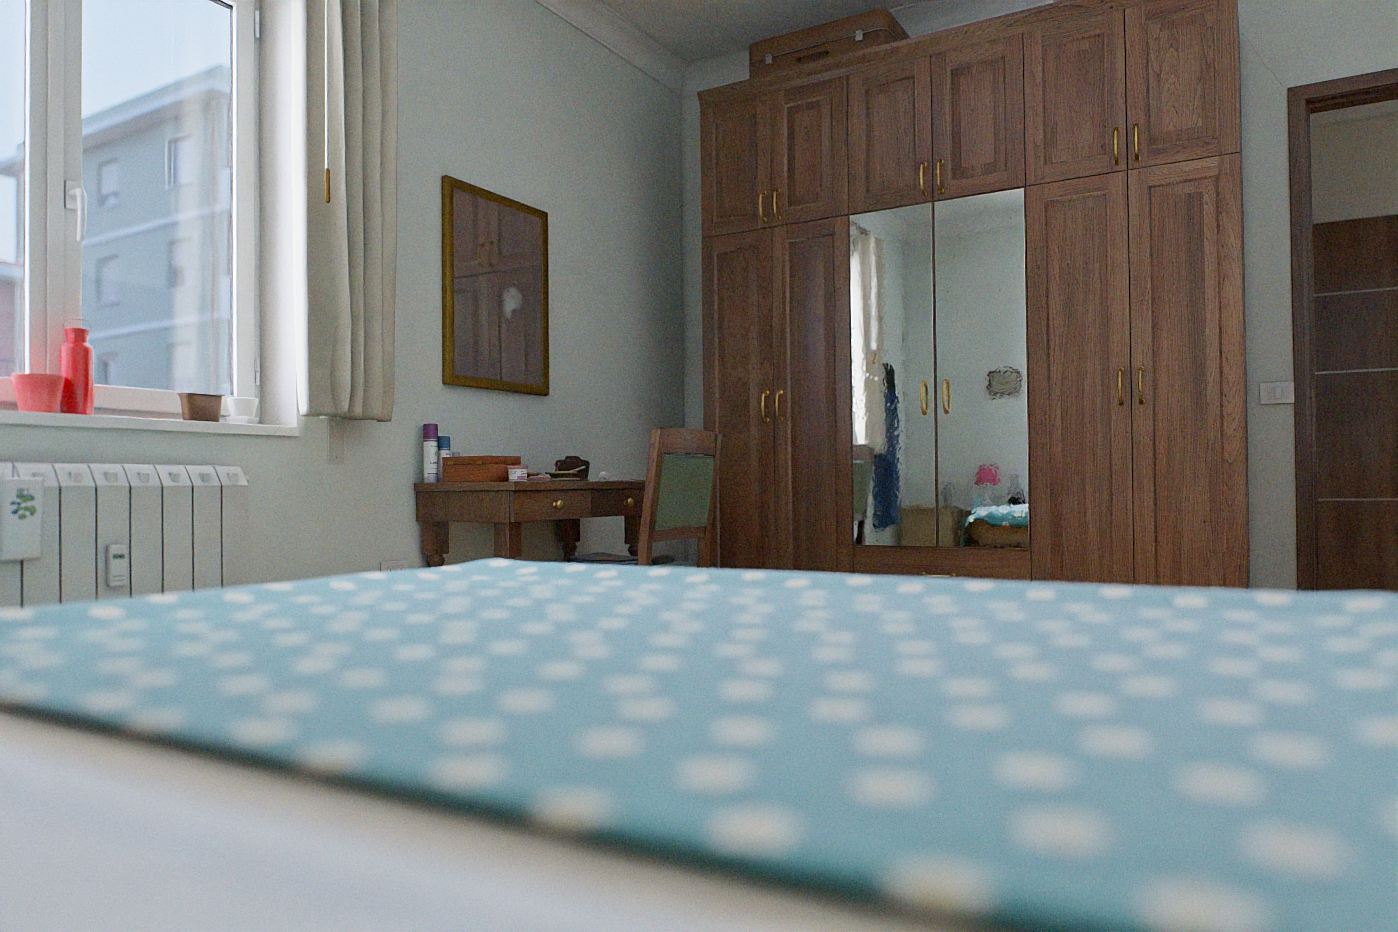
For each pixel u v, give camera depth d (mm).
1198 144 3108
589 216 4152
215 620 1226
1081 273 3291
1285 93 3503
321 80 2812
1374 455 4996
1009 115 3415
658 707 722
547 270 3856
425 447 3240
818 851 429
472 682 822
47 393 2301
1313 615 1163
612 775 546
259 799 549
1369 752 578
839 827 459
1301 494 3466
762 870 417
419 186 3311
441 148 3403
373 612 1294
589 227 4151
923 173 3574
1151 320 3179
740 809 486
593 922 378
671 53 4556
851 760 575
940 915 393
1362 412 5022
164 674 859
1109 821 464
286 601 1431
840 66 3736
